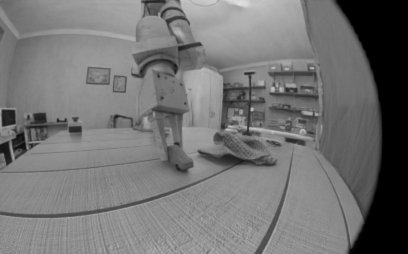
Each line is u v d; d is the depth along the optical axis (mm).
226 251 59
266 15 754
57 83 1388
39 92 1243
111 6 974
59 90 1433
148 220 95
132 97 2110
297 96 1516
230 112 3053
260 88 2236
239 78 2689
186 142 436
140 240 73
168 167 217
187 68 373
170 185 158
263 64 2042
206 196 133
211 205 116
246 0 666
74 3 707
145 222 92
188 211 109
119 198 122
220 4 882
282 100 1835
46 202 84
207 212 106
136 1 952
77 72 1528
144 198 127
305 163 201
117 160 233
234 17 1047
